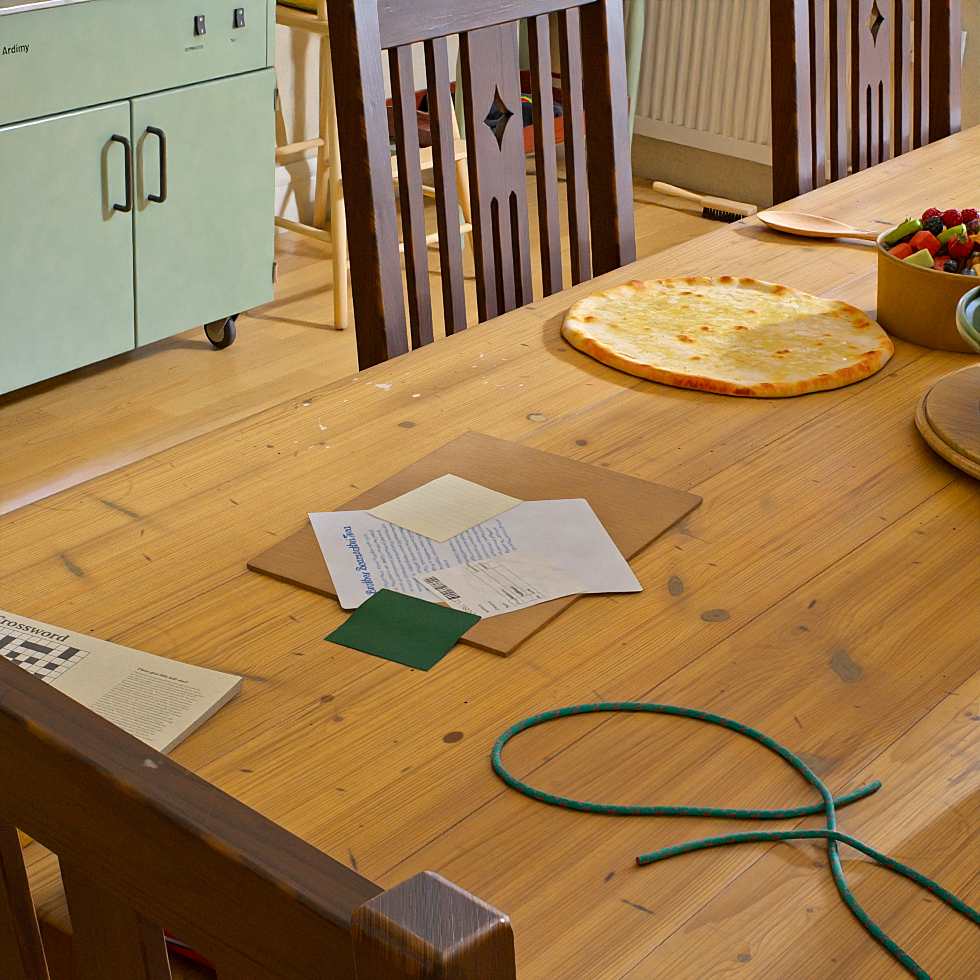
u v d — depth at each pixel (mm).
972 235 1865
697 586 1405
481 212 1935
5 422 3503
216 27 3508
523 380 1741
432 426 1639
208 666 1269
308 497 1503
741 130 4824
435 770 1174
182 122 3504
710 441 1641
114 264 3473
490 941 650
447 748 1196
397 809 1135
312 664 1278
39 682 805
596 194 2103
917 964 1025
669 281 1973
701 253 2093
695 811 1143
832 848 1114
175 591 1358
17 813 823
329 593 1360
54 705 792
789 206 2266
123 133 3400
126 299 3522
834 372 1766
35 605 1330
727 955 1031
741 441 1644
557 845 1112
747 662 1310
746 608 1379
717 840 1117
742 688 1279
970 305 1653
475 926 651
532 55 1972
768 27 4691
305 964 707
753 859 1109
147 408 3593
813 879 1095
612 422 1666
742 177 4950
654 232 4707
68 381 3688
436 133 1869
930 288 1841
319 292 4203
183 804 736
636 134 5101
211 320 3714
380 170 1791
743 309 1918
